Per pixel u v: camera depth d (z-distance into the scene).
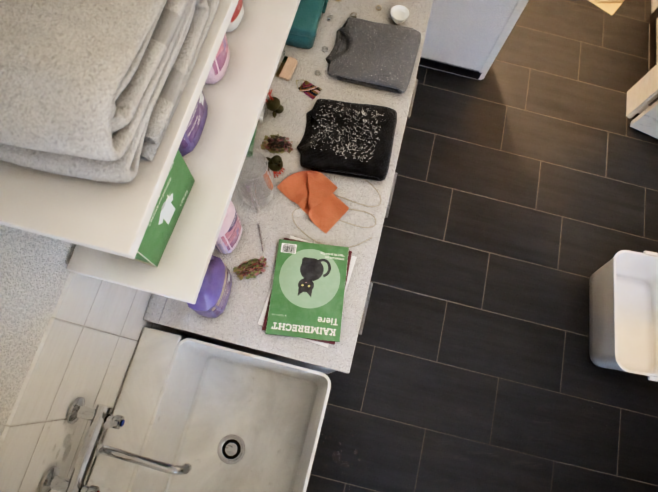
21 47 0.446
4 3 0.475
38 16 0.470
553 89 2.683
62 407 0.958
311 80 1.540
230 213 1.172
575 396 2.153
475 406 2.115
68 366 0.943
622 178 2.528
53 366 0.887
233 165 0.925
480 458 2.047
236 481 1.455
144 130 0.544
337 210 1.394
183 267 0.856
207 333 1.269
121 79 0.456
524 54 2.749
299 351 1.269
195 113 0.876
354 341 1.286
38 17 0.469
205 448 1.479
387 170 1.410
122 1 0.489
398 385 2.124
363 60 1.531
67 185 0.554
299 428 1.515
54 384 0.906
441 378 2.144
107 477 1.164
